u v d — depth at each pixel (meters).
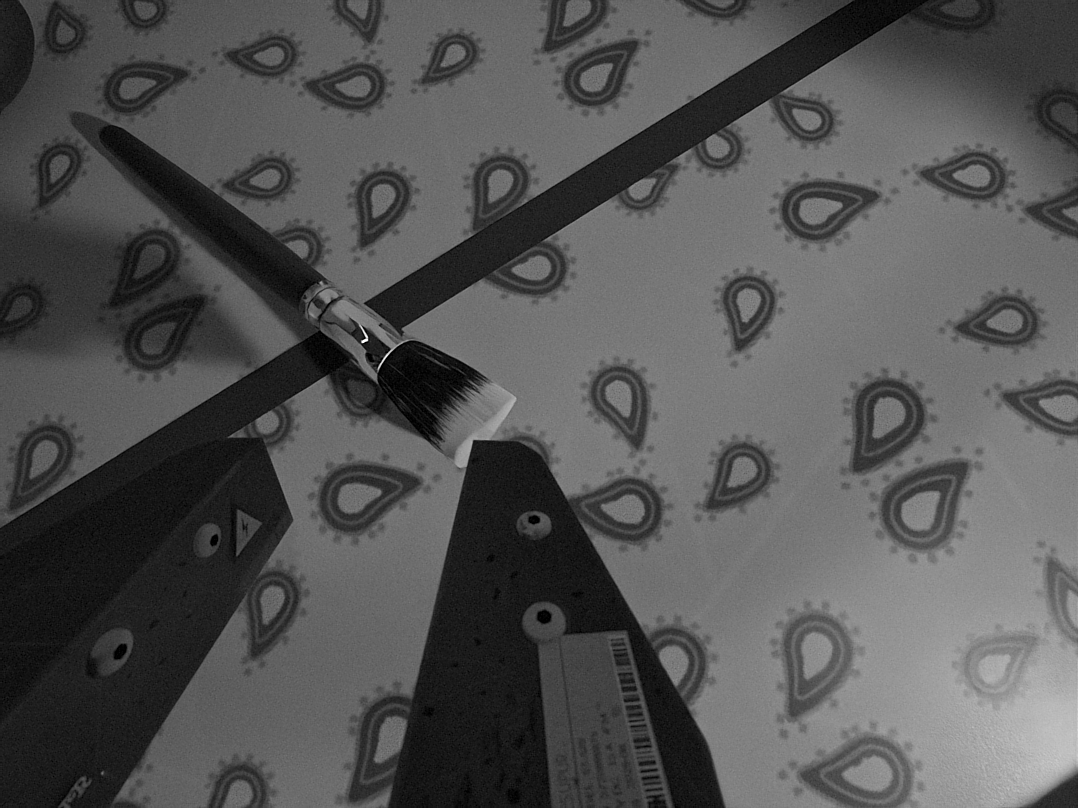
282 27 0.186
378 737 0.145
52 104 0.186
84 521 0.078
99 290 0.172
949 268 0.159
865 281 0.159
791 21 0.176
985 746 0.137
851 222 0.163
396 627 0.149
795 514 0.149
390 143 0.176
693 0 0.179
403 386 0.137
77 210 0.178
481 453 0.095
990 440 0.150
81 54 0.189
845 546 0.147
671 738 0.051
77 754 0.060
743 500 0.150
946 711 0.139
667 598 0.147
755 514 0.150
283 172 0.176
